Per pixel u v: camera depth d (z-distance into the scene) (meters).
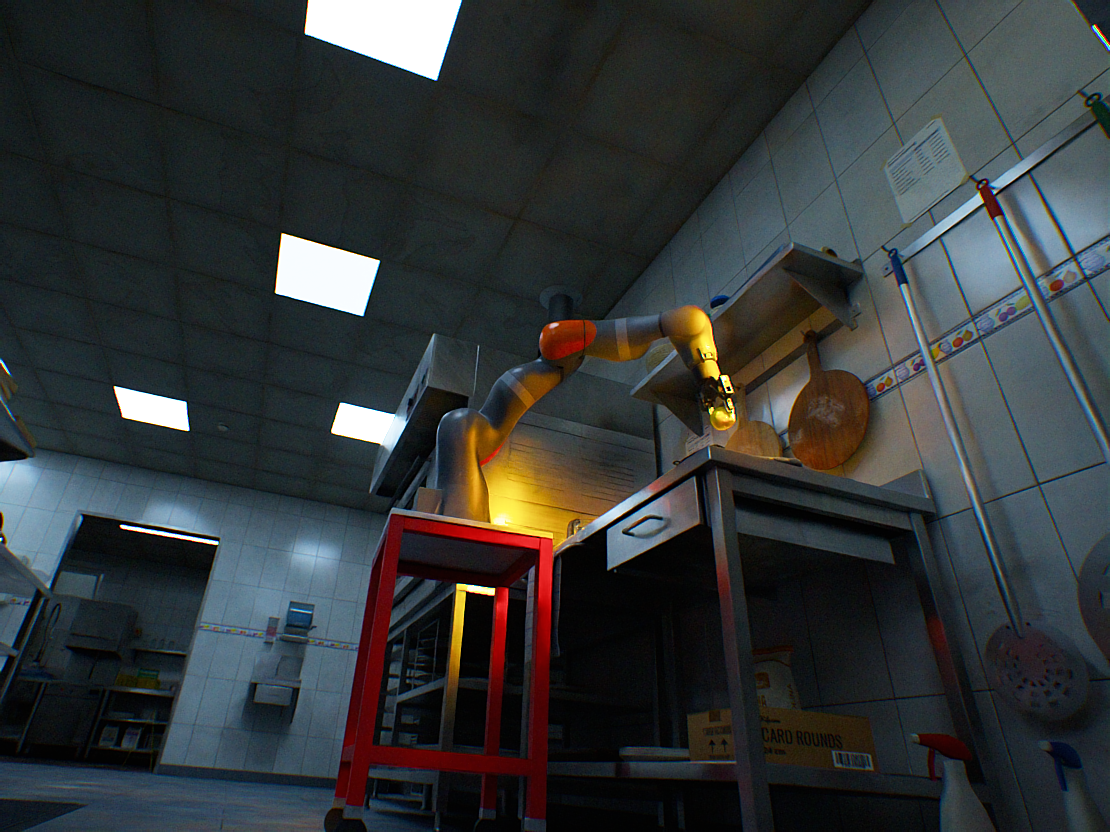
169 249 3.834
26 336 4.758
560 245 3.591
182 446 6.237
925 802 1.543
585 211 3.368
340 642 6.631
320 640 6.576
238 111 2.987
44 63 2.840
